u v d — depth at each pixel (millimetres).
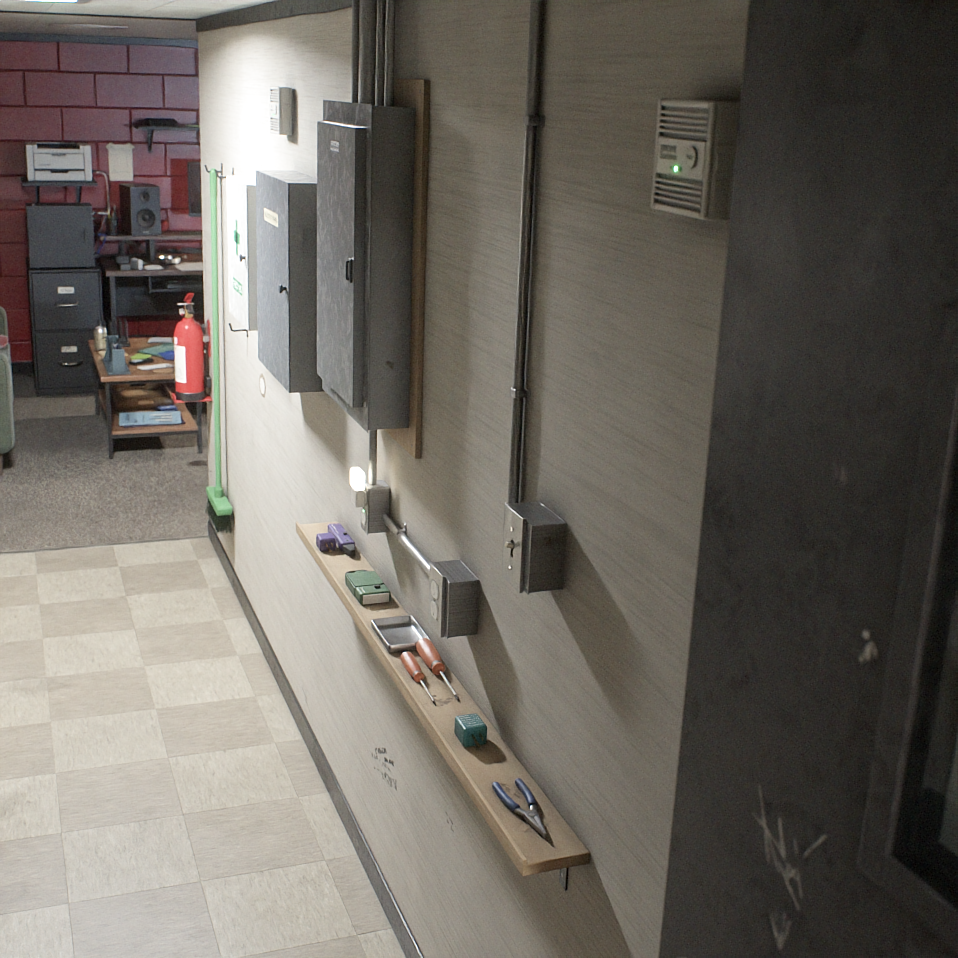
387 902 2913
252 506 4276
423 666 2381
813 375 993
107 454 6352
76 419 6960
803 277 995
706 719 1183
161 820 3270
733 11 1318
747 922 1144
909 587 900
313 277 3019
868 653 958
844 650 984
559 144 1751
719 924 1190
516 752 2076
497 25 1932
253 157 3839
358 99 2433
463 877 2388
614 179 1602
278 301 3124
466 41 2062
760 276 1048
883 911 964
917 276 876
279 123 3265
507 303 1974
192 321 4865
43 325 7314
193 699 3911
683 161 1354
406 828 2741
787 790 1070
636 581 1624
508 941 2177
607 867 1769
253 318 3542
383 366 2419
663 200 1415
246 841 3197
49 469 6079
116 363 6171
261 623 4273
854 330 943
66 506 5578
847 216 939
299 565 3611
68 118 7609
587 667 1786
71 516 5456
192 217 8037
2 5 4089
